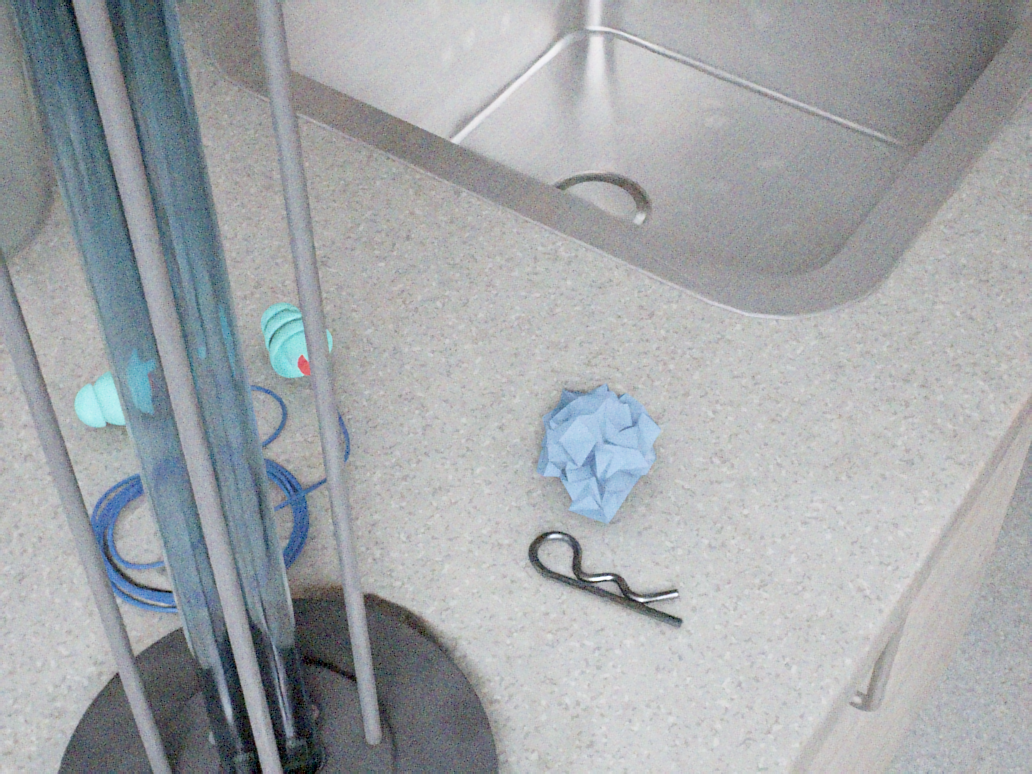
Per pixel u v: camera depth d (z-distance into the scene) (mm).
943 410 751
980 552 1430
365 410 752
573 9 1258
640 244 822
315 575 690
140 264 353
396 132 882
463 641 668
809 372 767
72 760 594
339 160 870
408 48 1094
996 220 837
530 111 1210
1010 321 788
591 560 695
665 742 637
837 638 668
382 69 1078
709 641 668
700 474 726
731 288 801
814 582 687
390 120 889
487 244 826
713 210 1137
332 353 776
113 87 318
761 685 654
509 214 841
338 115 892
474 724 603
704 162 1171
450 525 707
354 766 579
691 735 639
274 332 763
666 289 804
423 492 720
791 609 678
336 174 862
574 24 1268
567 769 629
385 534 704
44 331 786
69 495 449
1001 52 927
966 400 755
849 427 744
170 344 370
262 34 364
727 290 800
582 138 1189
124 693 613
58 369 770
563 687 653
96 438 741
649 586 686
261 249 824
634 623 673
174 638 629
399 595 683
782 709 646
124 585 675
